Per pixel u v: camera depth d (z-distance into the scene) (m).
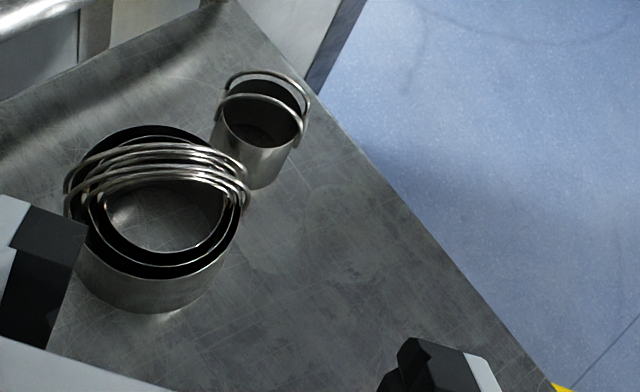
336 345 0.439
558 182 1.629
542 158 1.643
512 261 1.511
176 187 0.447
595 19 1.888
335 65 1.588
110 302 0.408
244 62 0.502
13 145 0.433
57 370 0.073
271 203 0.465
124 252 0.389
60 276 0.106
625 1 1.957
